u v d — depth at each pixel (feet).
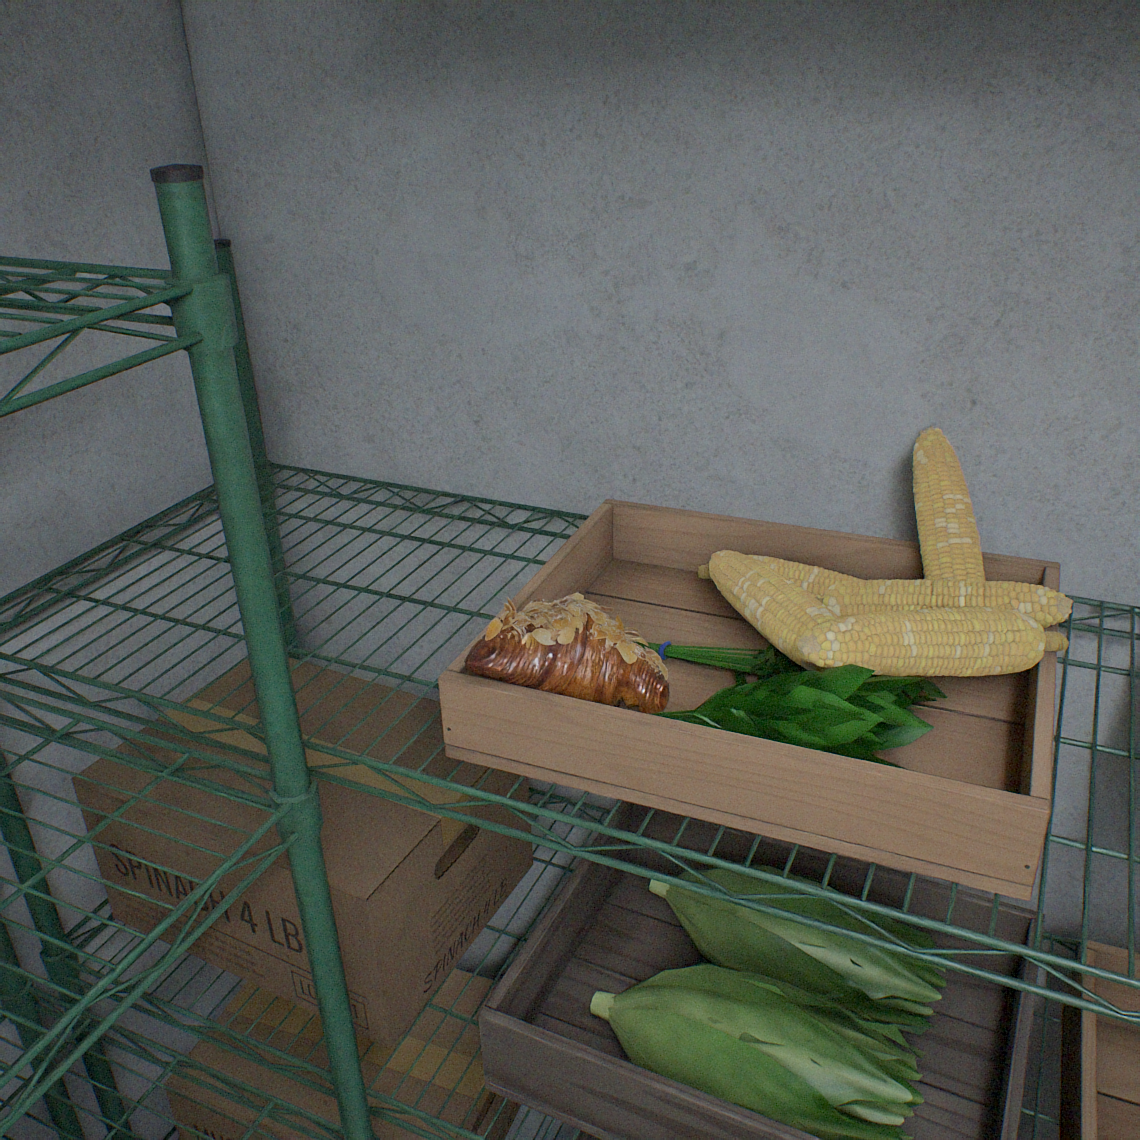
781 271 3.217
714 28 3.003
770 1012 2.998
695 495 3.673
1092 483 3.102
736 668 2.743
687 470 3.644
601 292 3.495
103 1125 4.318
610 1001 3.269
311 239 3.886
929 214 2.976
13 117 3.215
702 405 3.517
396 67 3.458
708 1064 2.940
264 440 4.417
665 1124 2.936
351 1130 3.028
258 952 3.530
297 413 4.277
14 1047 3.832
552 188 3.411
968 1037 3.322
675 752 2.297
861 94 2.918
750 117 3.065
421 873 3.354
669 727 2.279
